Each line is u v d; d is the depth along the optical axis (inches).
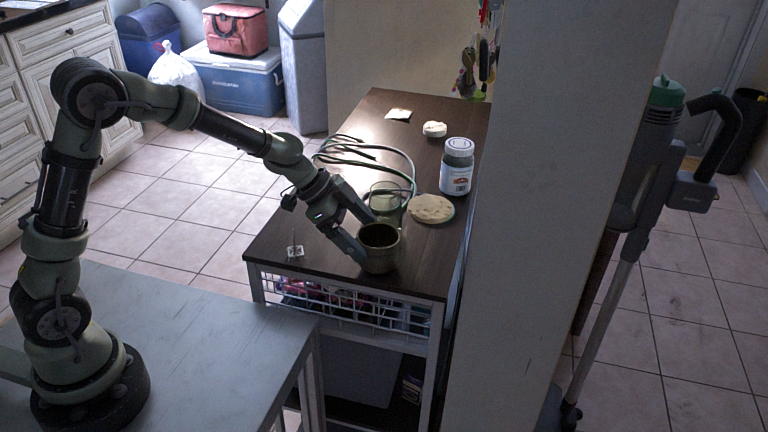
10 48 80.16
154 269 85.87
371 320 55.97
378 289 37.75
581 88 25.76
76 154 24.60
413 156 52.29
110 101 24.22
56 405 30.61
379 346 41.35
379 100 63.42
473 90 30.52
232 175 110.52
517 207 30.60
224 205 101.42
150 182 107.47
